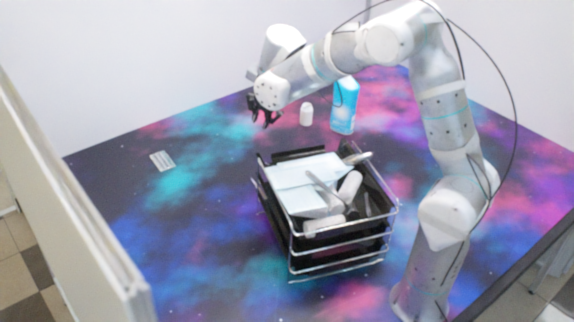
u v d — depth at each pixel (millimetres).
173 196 1625
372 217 1236
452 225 990
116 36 1691
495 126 1942
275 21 2098
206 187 1660
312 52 1104
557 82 1756
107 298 492
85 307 820
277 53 1320
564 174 1689
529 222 1500
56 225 666
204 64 1989
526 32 1786
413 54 965
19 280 2259
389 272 1358
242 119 1992
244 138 1886
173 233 1491
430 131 1030
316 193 1266
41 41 1536
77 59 1646
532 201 1578
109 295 468
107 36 1671
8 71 1518
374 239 1295
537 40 1761
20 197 1337
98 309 627
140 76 1835
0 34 1444
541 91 1823
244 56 2095
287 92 1208
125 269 439
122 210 1572
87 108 1766
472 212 979
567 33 1657
